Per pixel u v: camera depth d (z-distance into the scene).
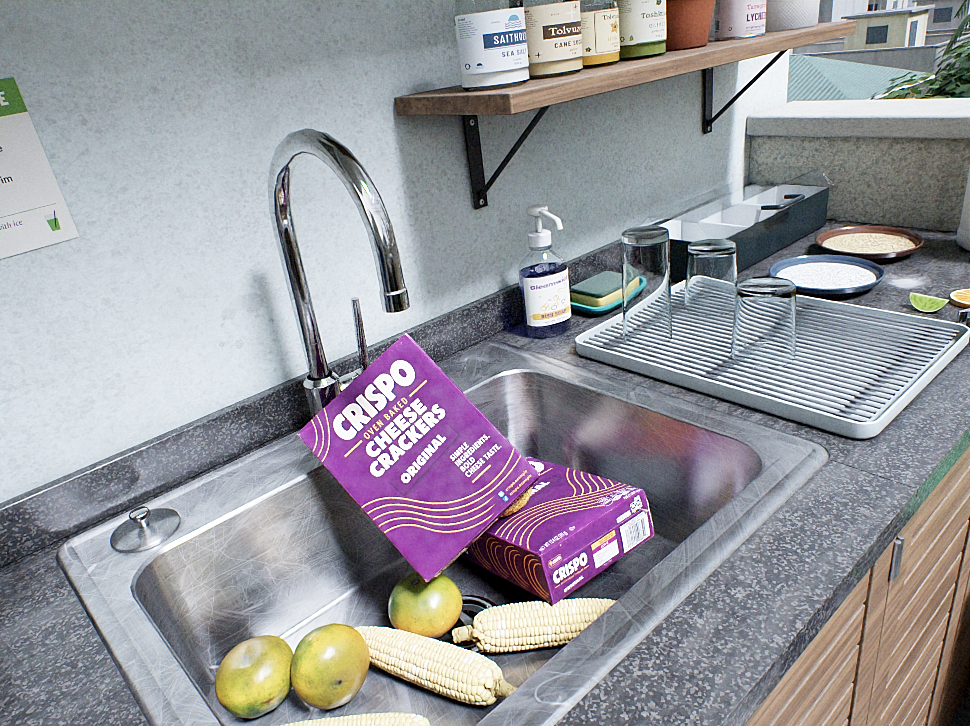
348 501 0.837
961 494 0.895
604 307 1.091
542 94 0.774
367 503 0.742
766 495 0.662
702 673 0.499
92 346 0.733
